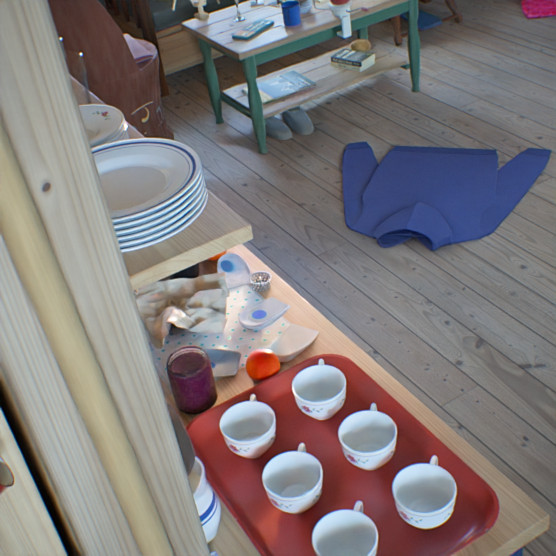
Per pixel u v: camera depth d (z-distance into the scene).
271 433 1.250
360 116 3.945
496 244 2.982
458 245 3.008
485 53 4.342
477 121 3.751
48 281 0.524
